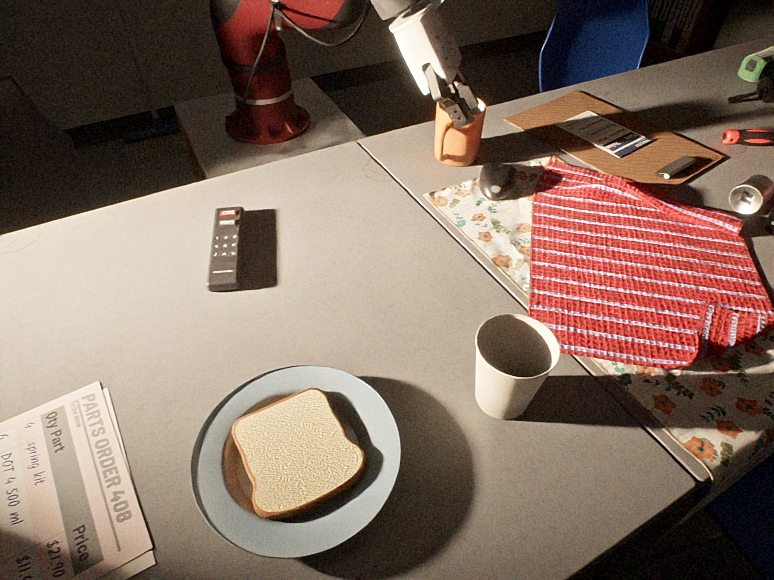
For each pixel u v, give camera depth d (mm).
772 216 770
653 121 1033
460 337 627
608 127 1001
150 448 518
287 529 449
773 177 894
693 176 890
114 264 710
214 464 490
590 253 735
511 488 494
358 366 594
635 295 677
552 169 892
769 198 805
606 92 1126
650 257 731
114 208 801
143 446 519
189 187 844
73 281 686
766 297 677
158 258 720
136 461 507
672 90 1142
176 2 2167
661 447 526
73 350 604
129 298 665
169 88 2370
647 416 552
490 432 536
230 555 447
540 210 806
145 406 552
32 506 472
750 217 809
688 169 901
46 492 482
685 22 2971
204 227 770
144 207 804
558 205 817
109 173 2191
